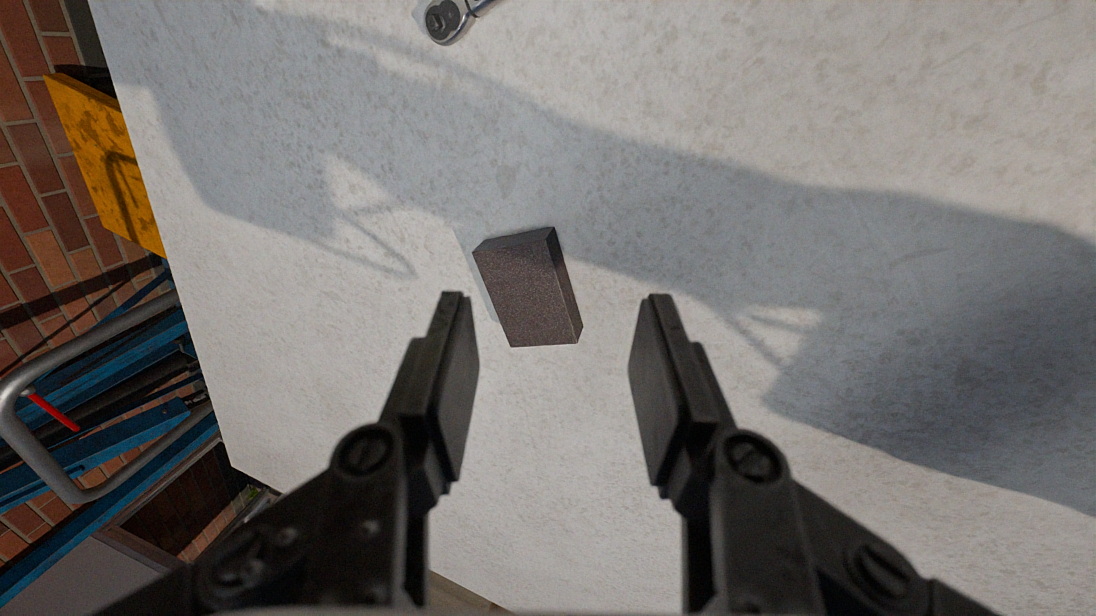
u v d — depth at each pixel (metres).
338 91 0.309
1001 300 0.253
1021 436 0.297
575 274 0.335
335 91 0.310
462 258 0.361
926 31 0.199
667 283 0.315
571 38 0.245
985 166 0.220
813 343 0.306
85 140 1.132
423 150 0.315
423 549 0.075
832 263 0.271
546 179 0.298
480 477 0.558
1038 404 0.281
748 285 0.296
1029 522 0.335
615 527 0.525
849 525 0.064
